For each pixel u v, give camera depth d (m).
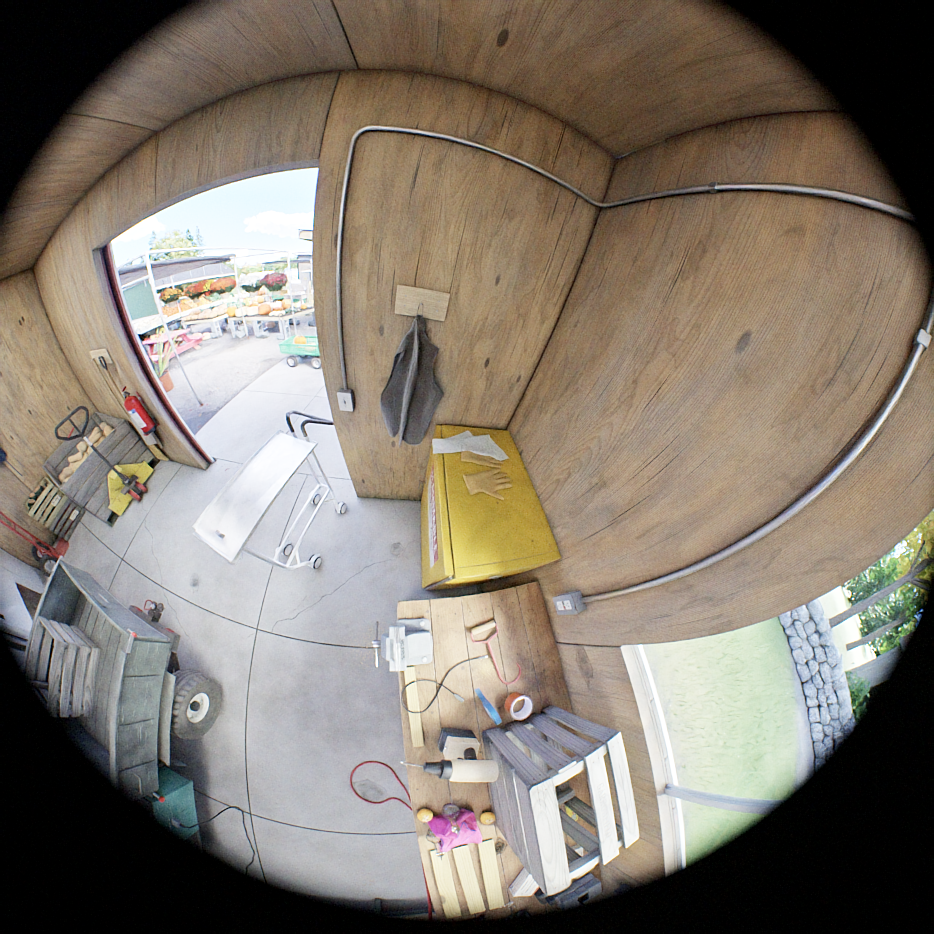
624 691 0.179
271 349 3.599
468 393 1.049
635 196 0.290
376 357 0.845
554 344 0.837
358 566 1.225
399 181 0.391
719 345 0.217
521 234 0.555
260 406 2.181
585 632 0.407
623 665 0.236
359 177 0.354
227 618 0.534
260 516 0.602
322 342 0.748
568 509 0.661
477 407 1.122
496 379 1.008
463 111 0.218
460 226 0.528
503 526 0.708
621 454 0.483
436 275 0.646
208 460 1.265
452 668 0.403
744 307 0.144
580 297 0.656
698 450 0.270
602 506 0.518
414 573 1.300
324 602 0.939
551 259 0.621
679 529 0.276
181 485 0.976
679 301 0.292
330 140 0.227
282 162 0.227
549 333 0.854
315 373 3.173
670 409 0.346
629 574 0.361
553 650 0.469
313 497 1.450
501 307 0.758
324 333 0.724
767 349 0.117
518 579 0.867
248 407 2.091
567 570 0.586
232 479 0.663
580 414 0.668
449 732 0.204
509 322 0.806
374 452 1.282
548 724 0.195
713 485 0.225
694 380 0.284
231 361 2.849
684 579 0.221
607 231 0.459
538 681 0.370
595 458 0.579
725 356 0.207
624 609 0.329
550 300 0.744
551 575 0.657
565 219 0.504
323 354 0.786
